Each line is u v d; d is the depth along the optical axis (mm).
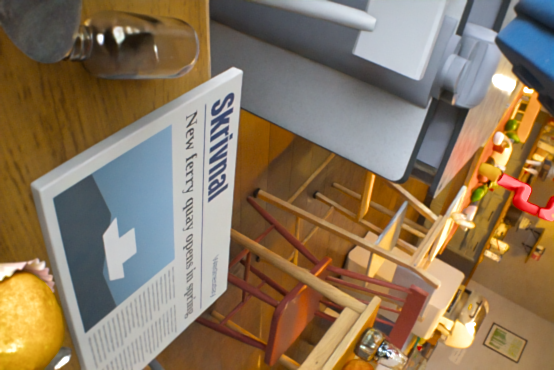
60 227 350
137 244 438
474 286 7466
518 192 3210
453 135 749
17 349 187
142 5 334
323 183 3138
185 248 509
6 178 305
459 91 624
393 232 2549
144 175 403
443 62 619
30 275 205
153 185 419
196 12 381
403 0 513
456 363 6640
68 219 353
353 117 727
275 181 2556
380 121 708
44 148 321
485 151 2571
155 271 482
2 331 185
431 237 2370
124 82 355
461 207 2807
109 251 409
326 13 542
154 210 436
